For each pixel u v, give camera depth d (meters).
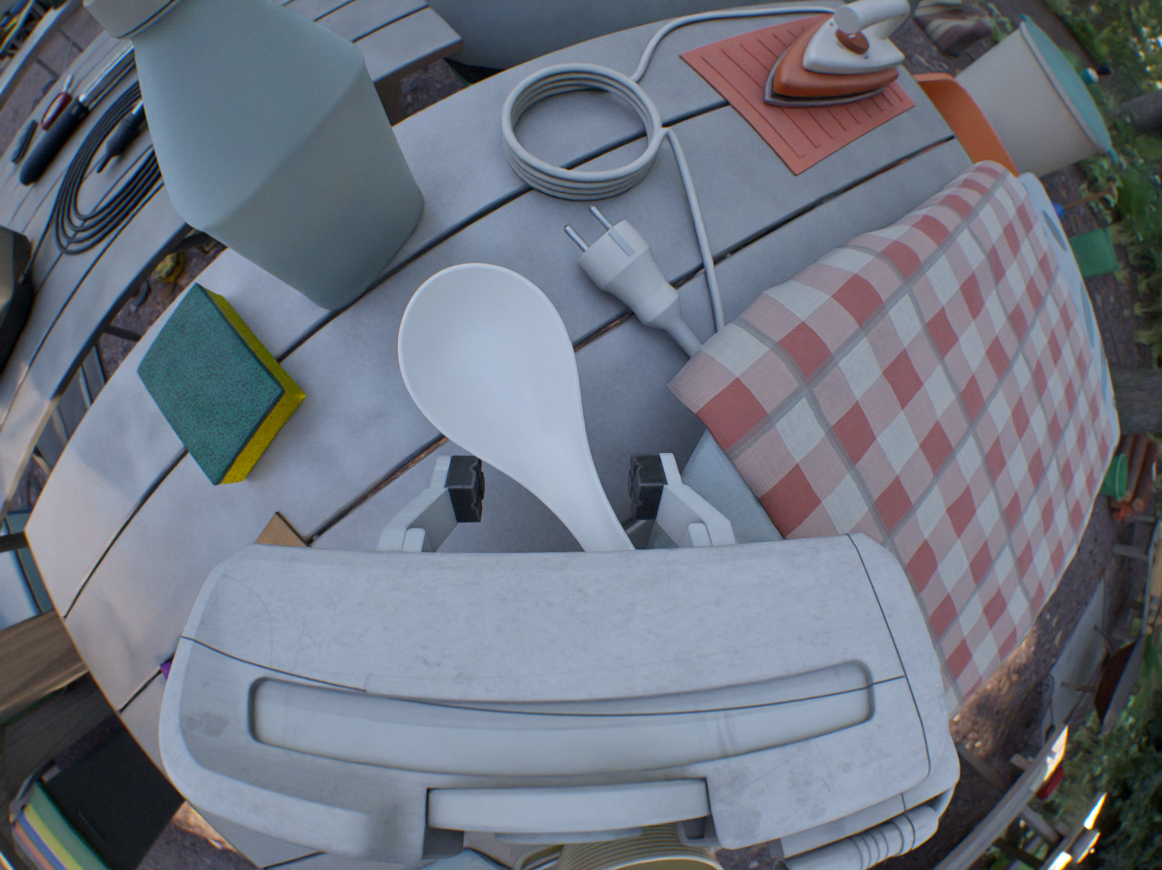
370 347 0.224
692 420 0.252
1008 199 0.195
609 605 0.096
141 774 0.588
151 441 0.200
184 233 0.221
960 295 0.187
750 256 0.255
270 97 0.084
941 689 0.078
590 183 0.222
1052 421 0.210
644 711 0.080
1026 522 0.207
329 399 0.221
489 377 0.153
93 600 0.188
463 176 0.228
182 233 0.220
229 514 0.212
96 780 0.420
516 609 0.094
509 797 0.055
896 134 0.275
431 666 0.082
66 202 0.179
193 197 0.089
